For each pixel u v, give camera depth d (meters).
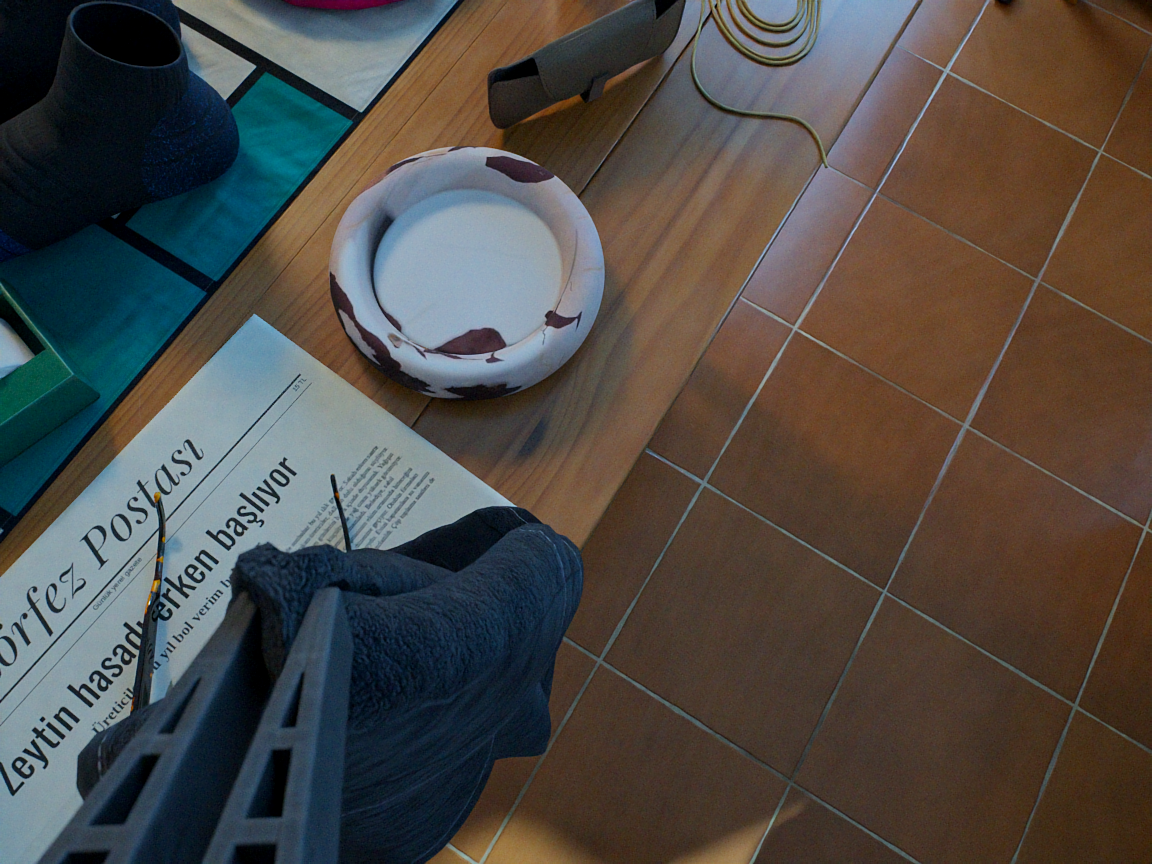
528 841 1.223
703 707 1.293
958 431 1.454
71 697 0.546
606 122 0.703
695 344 0.648
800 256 1.538
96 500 0.585
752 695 1.303
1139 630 1.369
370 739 0.164
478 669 0.192
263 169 0.669
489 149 0.642
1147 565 1.403
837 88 0.727
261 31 0.709
